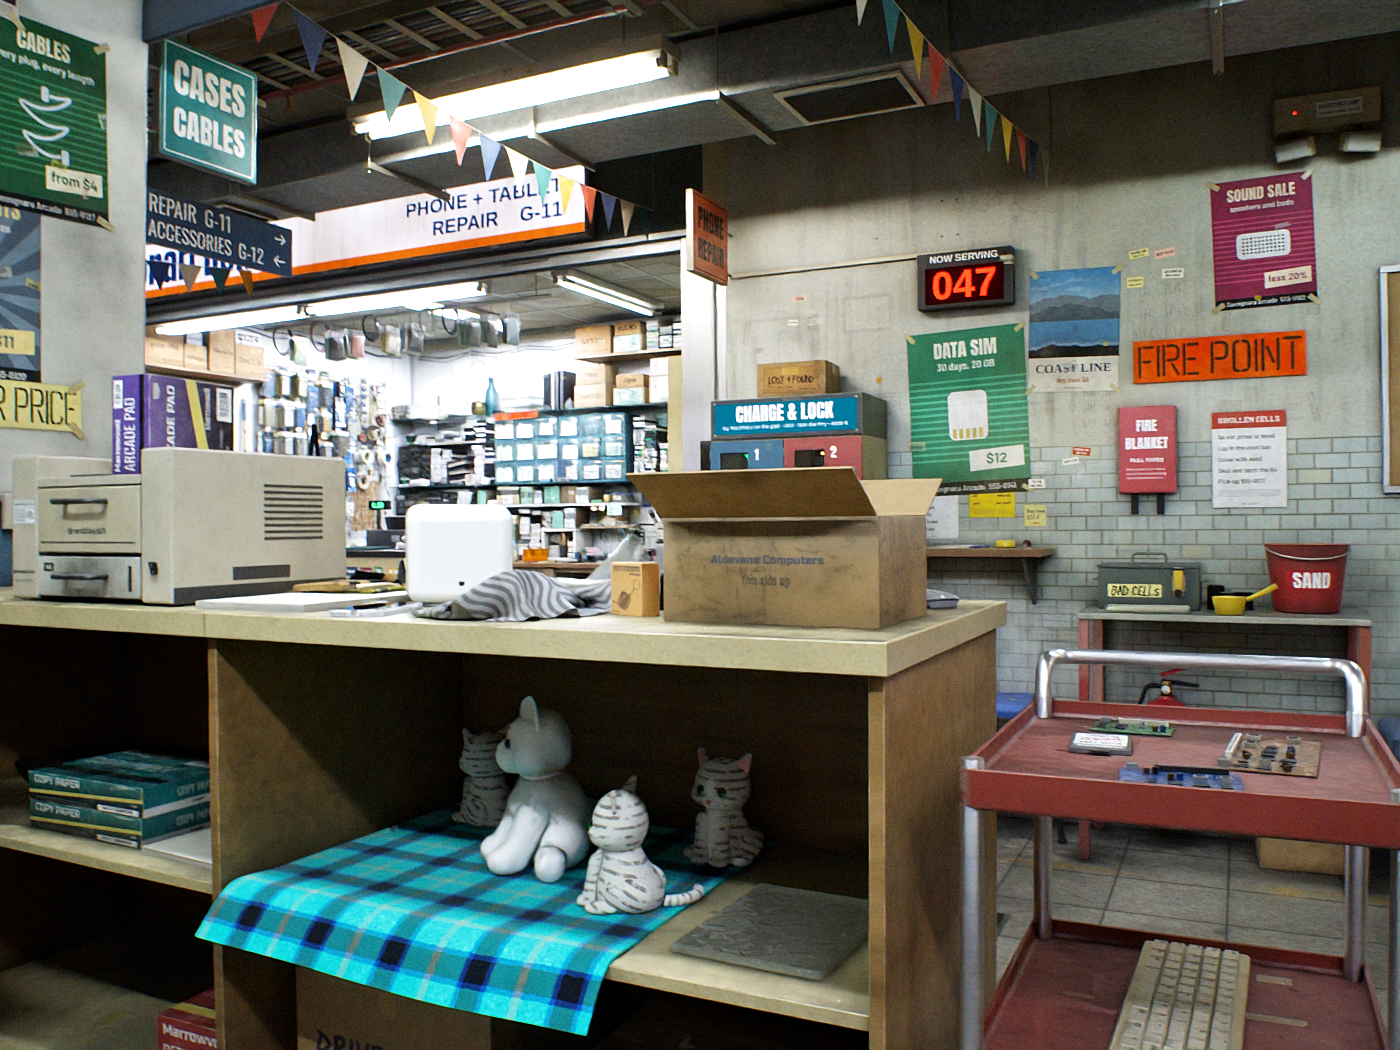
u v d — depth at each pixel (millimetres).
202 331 7235
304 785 1716
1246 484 3514
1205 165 3568
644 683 1902
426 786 1976
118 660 2482
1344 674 1380
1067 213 3762
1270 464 3483
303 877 1603
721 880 1590
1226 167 3540
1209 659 1480
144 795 1756
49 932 2320
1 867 2229
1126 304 3679
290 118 4150
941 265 3903
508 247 4742
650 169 4480
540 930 1390
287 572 1859
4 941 2231
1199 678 3582
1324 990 1323
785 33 3284
